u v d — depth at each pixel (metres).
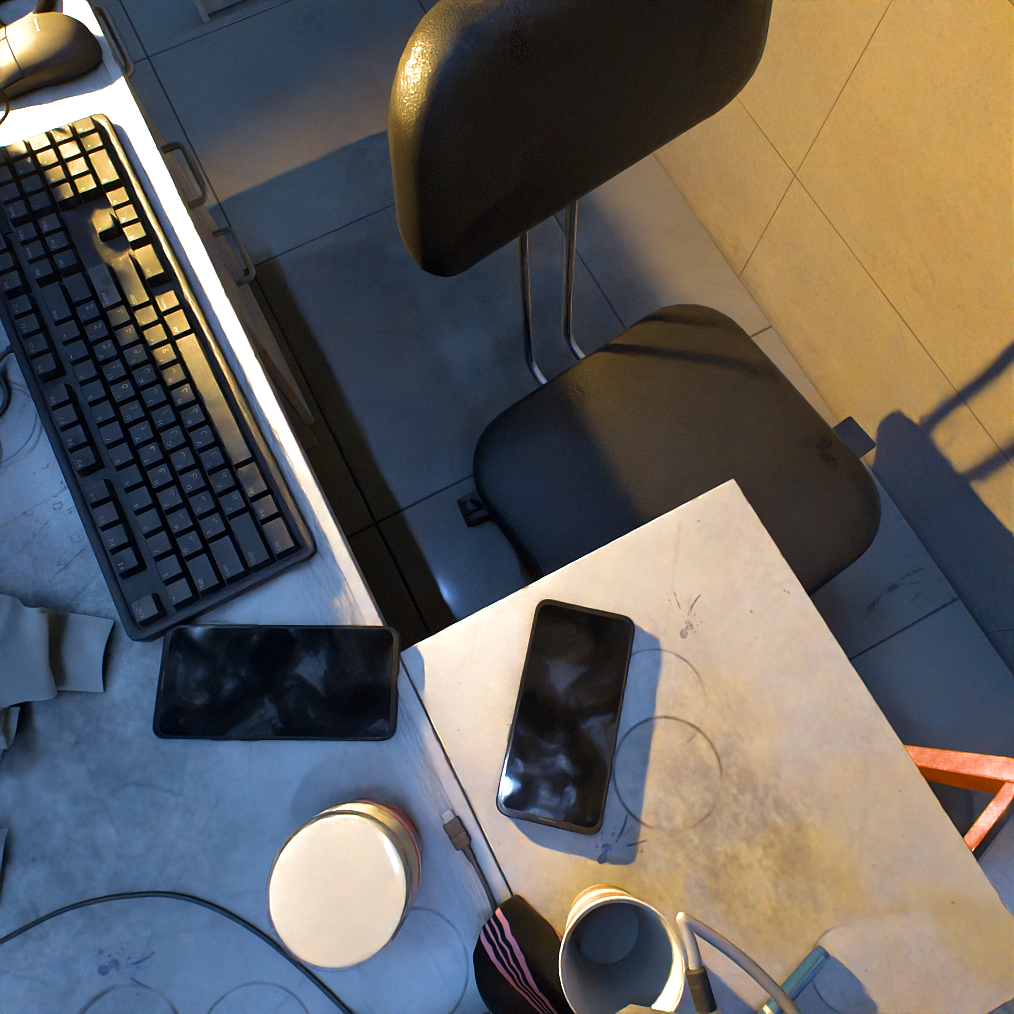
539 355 1.386
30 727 0.494
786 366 1.375
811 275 1.221
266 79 1.564
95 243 0.581
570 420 0.898
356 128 1.528
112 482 0.525
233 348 0.567
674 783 0.480
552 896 0.463
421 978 0.452
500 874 0.467
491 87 0.475
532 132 0.524
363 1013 0.447
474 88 0.468
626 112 0.569
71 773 0.486
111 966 0.454
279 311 1.416
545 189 0.586
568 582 0.516
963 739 1.196
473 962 0.432
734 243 1.383
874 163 0.991
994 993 0.447
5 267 0.560
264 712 0.485
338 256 1.447
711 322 0.938
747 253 1.360
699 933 0.292
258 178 1.497
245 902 0.464
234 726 0.483
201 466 0.528
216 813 0.478
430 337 1.398
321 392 1.370
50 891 0.467
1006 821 0.622
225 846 0.473
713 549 0.522
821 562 0.855
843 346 1.230
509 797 0.470
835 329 1.229
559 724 0.482
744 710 0.492
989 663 1.228
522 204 0.583
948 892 0.462
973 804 1.170
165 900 0.465
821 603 1.257
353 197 1.483
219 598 0.501
